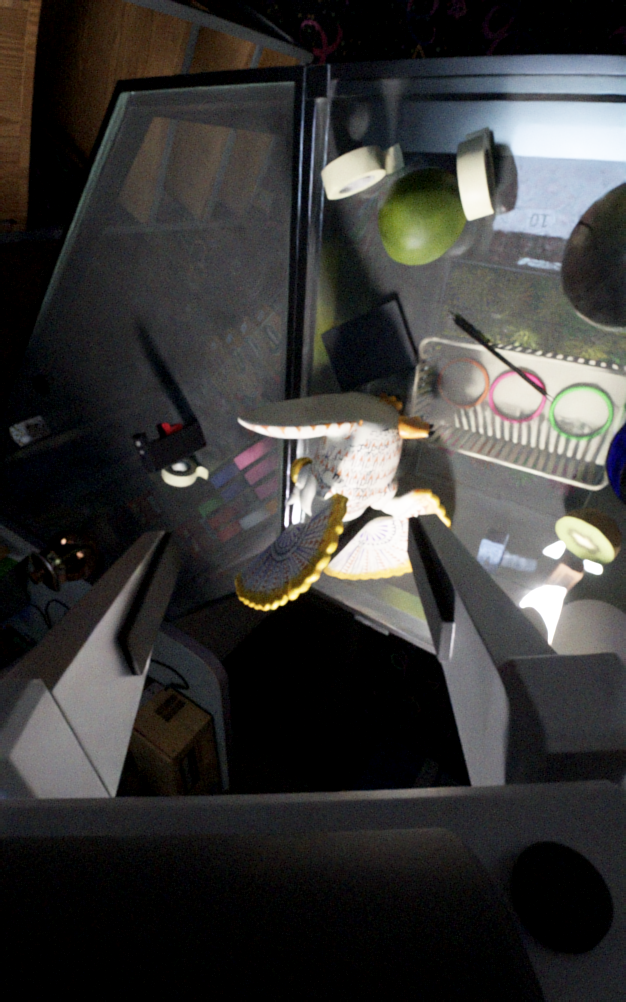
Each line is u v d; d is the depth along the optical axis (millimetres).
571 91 341
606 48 935
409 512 545
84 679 68
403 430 486
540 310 635
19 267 1369
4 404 1086
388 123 417
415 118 405
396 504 543
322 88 426
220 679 1058
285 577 514
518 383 585
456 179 375
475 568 80
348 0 1140
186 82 493
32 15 732
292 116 459
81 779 63
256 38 1076
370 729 2577
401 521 561
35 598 1530
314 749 3038
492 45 1036
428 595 86
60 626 73
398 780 2319
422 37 1098
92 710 69
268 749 3290
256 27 1227
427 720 2272
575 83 338
